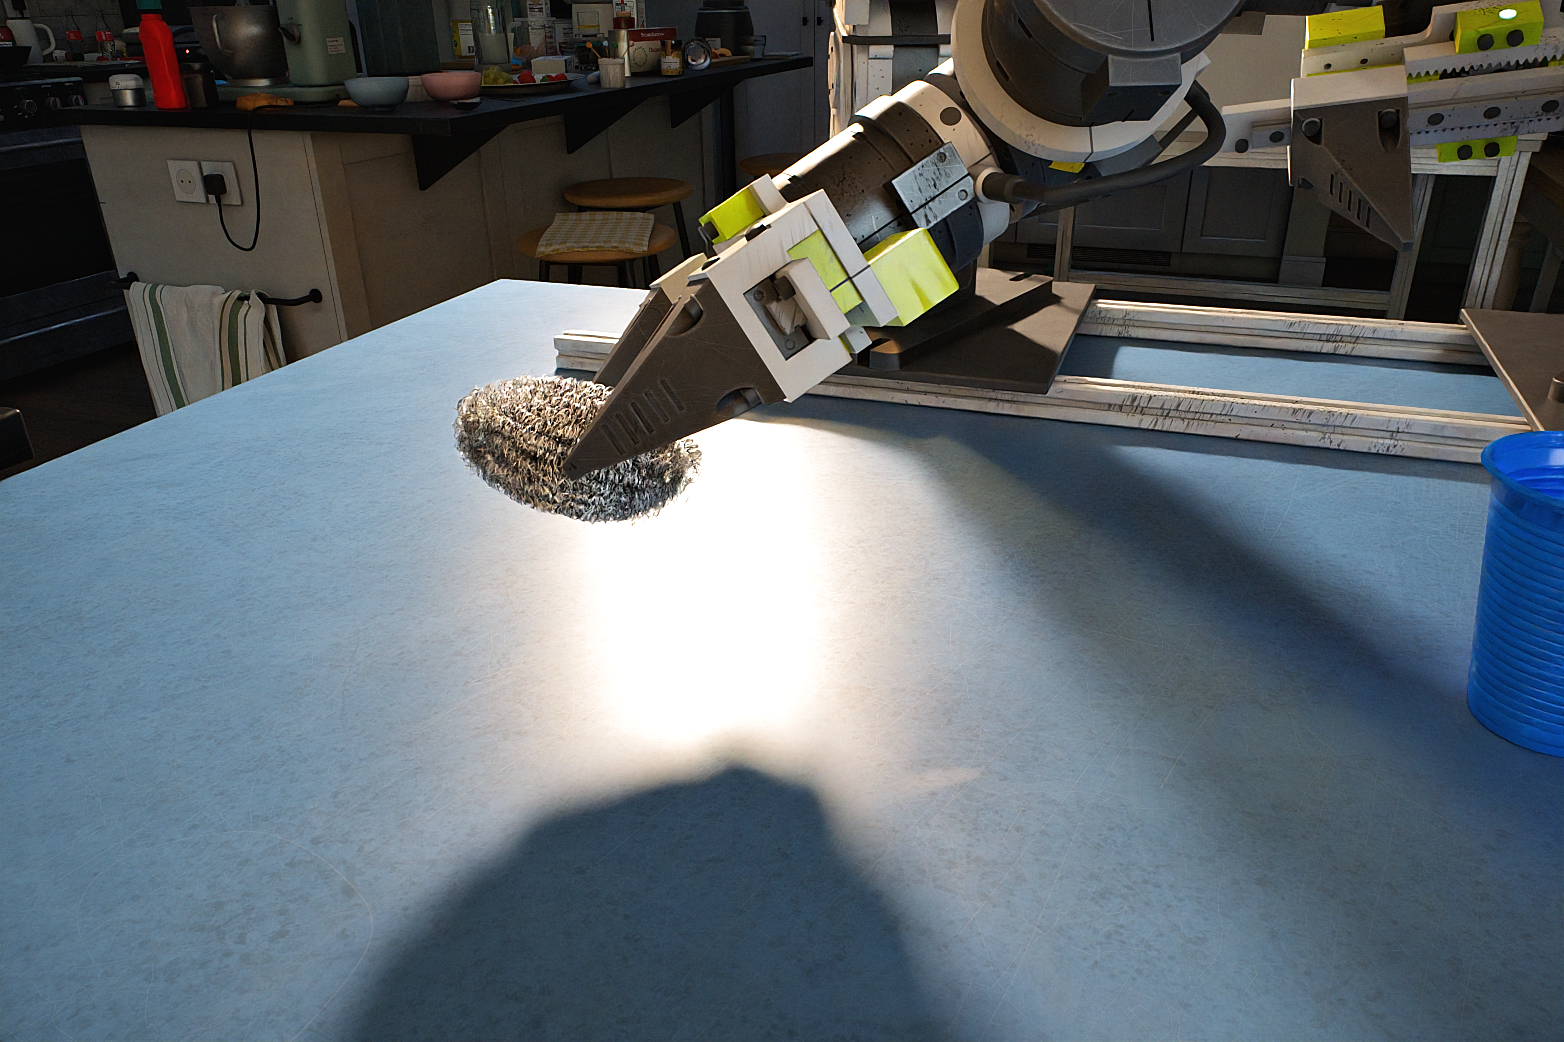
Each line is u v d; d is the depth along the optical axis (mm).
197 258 2412
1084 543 476
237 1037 257
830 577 453
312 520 512
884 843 312
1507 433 532
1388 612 419
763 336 290
